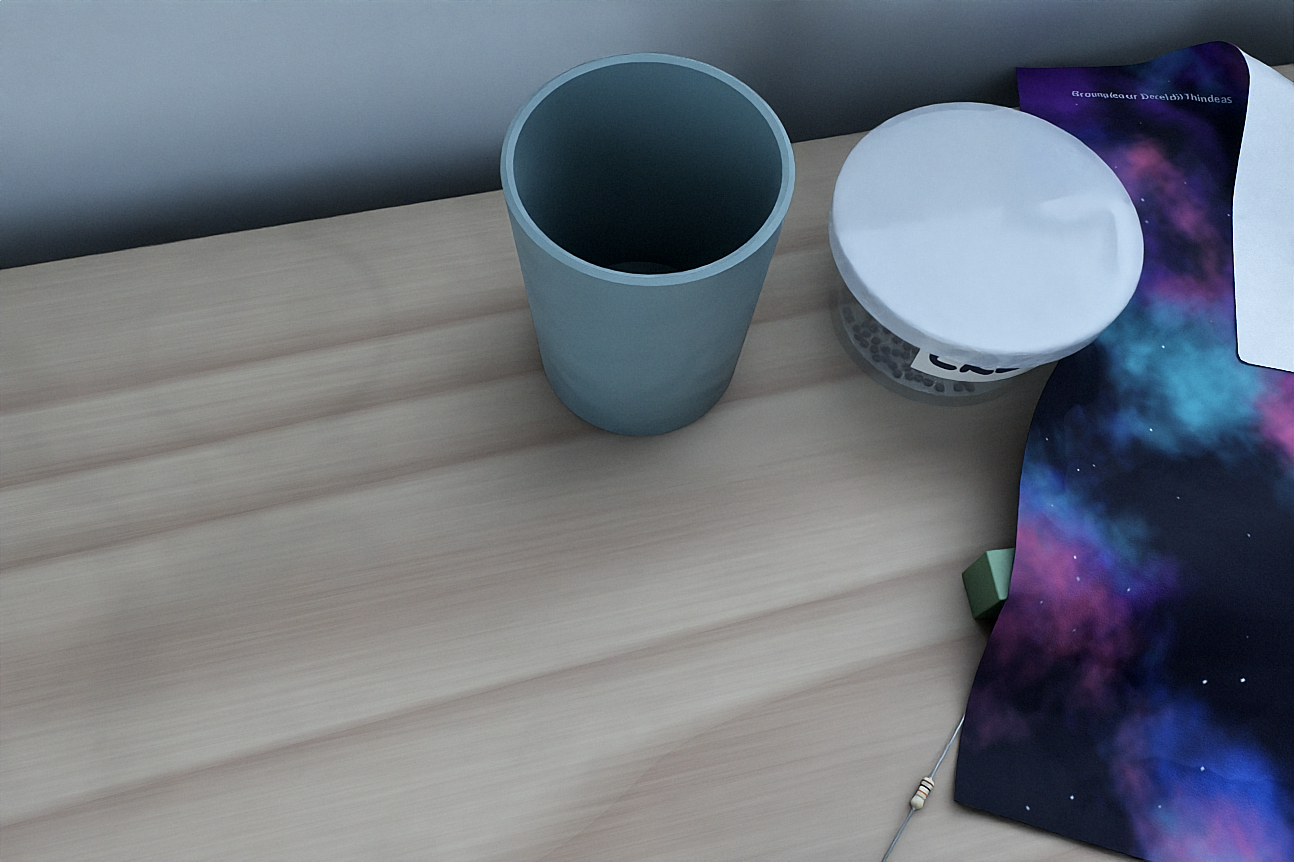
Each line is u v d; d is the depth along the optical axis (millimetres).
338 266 324
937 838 254
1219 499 273
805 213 339
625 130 266
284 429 299
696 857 251
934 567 285
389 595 278
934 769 260
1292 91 328
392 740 261
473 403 304
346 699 265
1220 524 269
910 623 278
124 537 283
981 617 277
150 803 253
